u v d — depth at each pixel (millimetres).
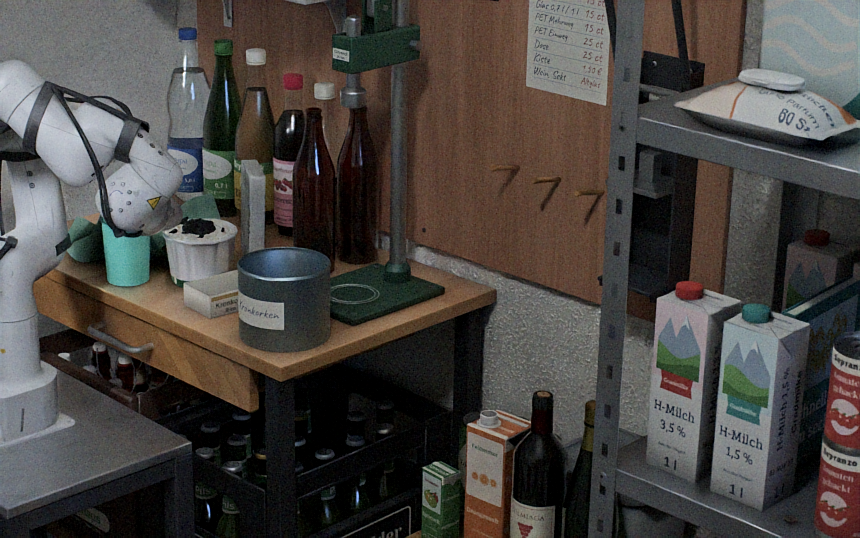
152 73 3072
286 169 2824
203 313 2543
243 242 2773
